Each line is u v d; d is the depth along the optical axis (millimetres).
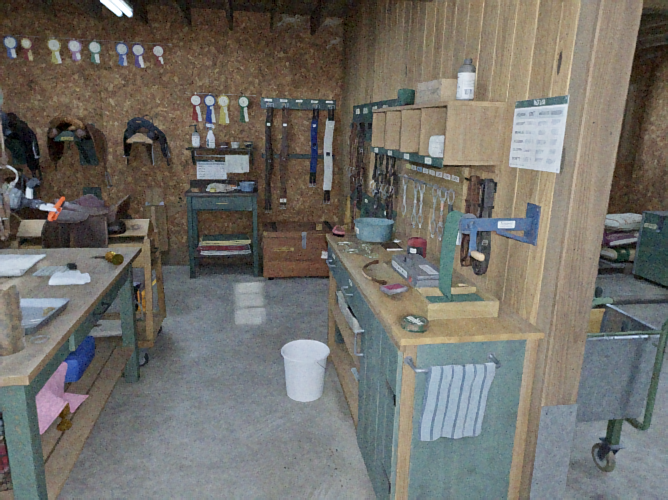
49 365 1667
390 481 1685
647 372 2002
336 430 2467
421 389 1612
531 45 1669
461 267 2244
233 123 4980
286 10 4662
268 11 4722
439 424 1551
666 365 3260
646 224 4998
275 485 2086
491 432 1700
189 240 4718
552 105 1550
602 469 2216
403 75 3040
